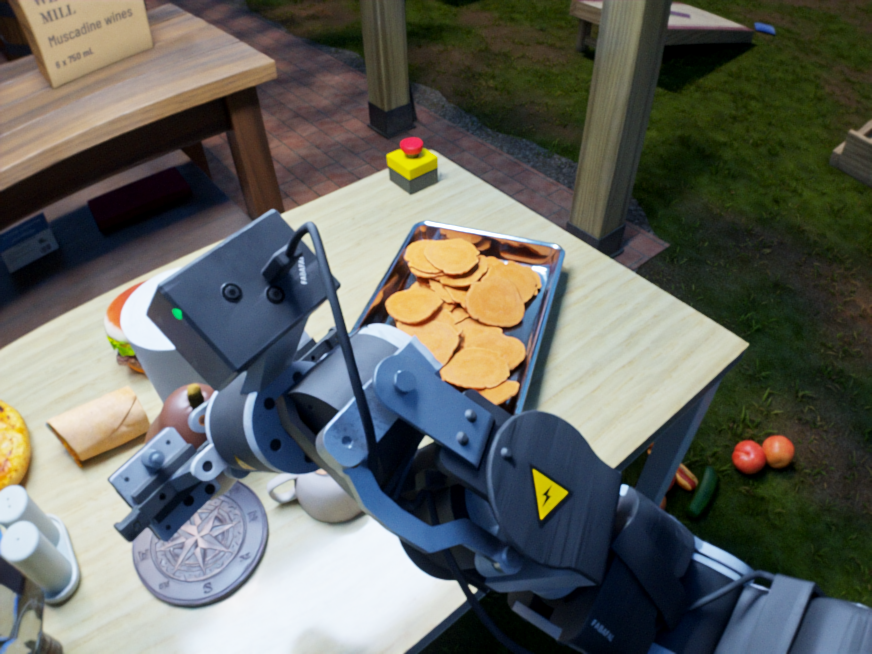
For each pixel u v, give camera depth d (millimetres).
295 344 280
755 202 2415
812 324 1923
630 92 1679
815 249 2200
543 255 932
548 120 2919
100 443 689
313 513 644
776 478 1531
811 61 3597
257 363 262
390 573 612
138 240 1427
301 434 253
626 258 2162
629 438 723
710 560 305
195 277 236
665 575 279
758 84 3218
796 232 2274
